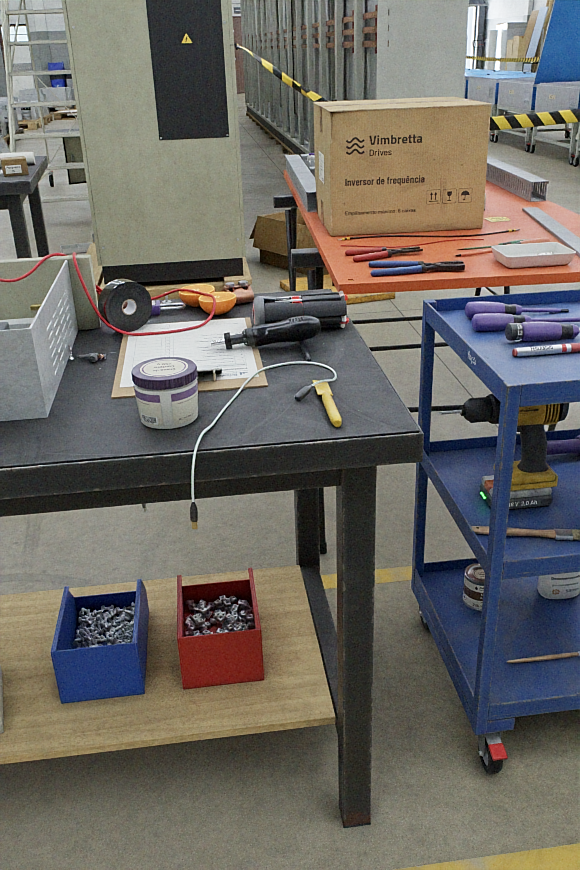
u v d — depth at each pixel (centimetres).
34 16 2260.9
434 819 142.8
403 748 157.4
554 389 117.6
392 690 171.6
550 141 902.9
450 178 206.1
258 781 151.5
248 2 1408.9
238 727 137.9
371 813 144.4
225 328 143.0
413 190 206.5
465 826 141.4
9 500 106.8
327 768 153.7
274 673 149.5
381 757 155.6
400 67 521.9
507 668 155.7
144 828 143.1
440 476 161.4
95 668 141.7
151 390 104.1
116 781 152.5
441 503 240.3
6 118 1294.8
